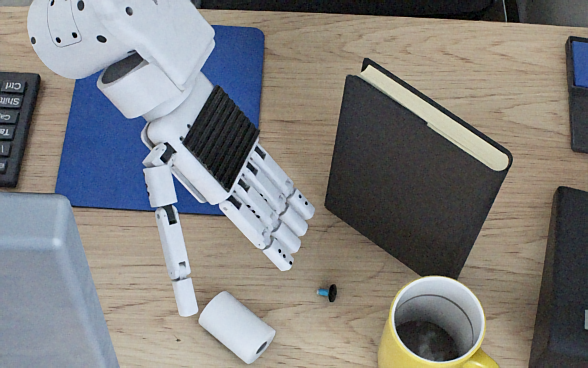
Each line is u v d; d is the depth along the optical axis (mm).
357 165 849
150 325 878
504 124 1010
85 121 979
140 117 984
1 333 529
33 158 958
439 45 1057
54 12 713
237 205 807
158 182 746
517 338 890
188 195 943
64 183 942
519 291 915
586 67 1037
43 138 971
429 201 812
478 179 743
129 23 686
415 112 751
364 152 826
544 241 943
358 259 923
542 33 1075
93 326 530
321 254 923
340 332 885
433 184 790
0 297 485
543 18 1766
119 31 686
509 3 2011
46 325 517
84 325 518
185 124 767
